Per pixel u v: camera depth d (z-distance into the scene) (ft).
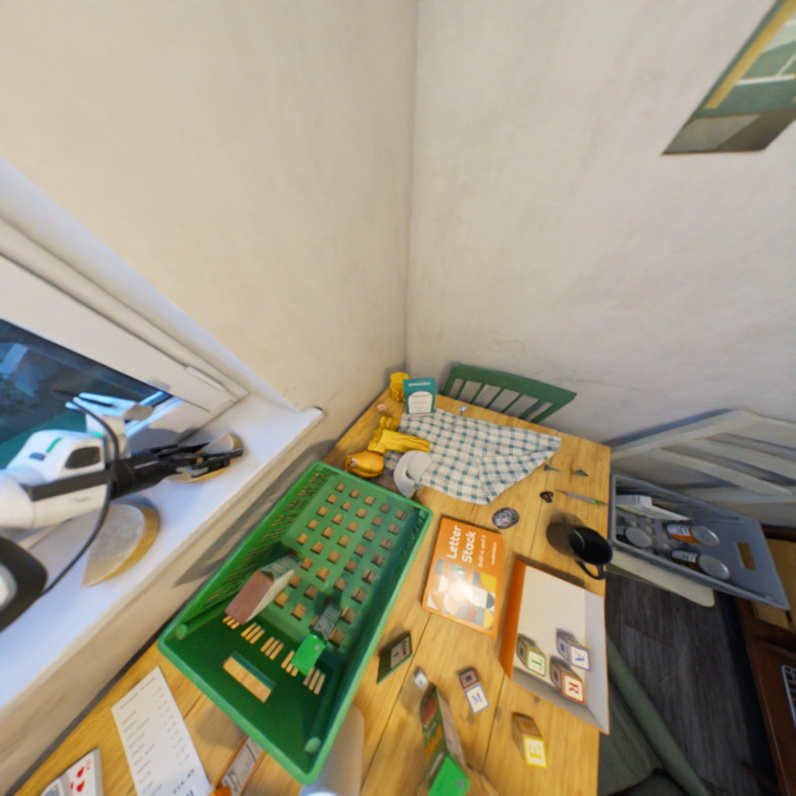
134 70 0.448
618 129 0.892
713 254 1.075
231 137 0.607
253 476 1.293
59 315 0.772
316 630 1.120
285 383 1.282
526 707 1.160
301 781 0.773
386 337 2.123
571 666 1.239
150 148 0.510
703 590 2.058
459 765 0.871
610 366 1.827
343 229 1.071
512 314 1.781
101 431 0.801
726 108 0.770
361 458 1.807
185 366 1.241
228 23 0.511
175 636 1.050
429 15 0.846
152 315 0.914
